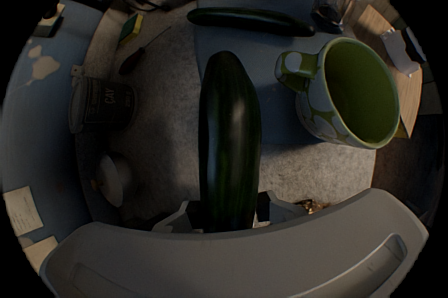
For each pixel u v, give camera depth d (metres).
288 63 0.081
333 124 0.071
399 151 0.576
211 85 0.070
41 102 0.095
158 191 0.239
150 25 0.210
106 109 0.169
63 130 0.169
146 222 0.186
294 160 0.169
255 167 0.079
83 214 0.203
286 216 0.068
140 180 0.251
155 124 0.223
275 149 0.175
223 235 0.055
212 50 0.180
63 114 0.163
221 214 0.076
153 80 0.217
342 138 0.073
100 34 0.178
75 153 0.205
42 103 0.099
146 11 0.200
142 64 0.222
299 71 0.078
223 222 0.077
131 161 0.243
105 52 0.220
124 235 0.053
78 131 0.143
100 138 0.263
